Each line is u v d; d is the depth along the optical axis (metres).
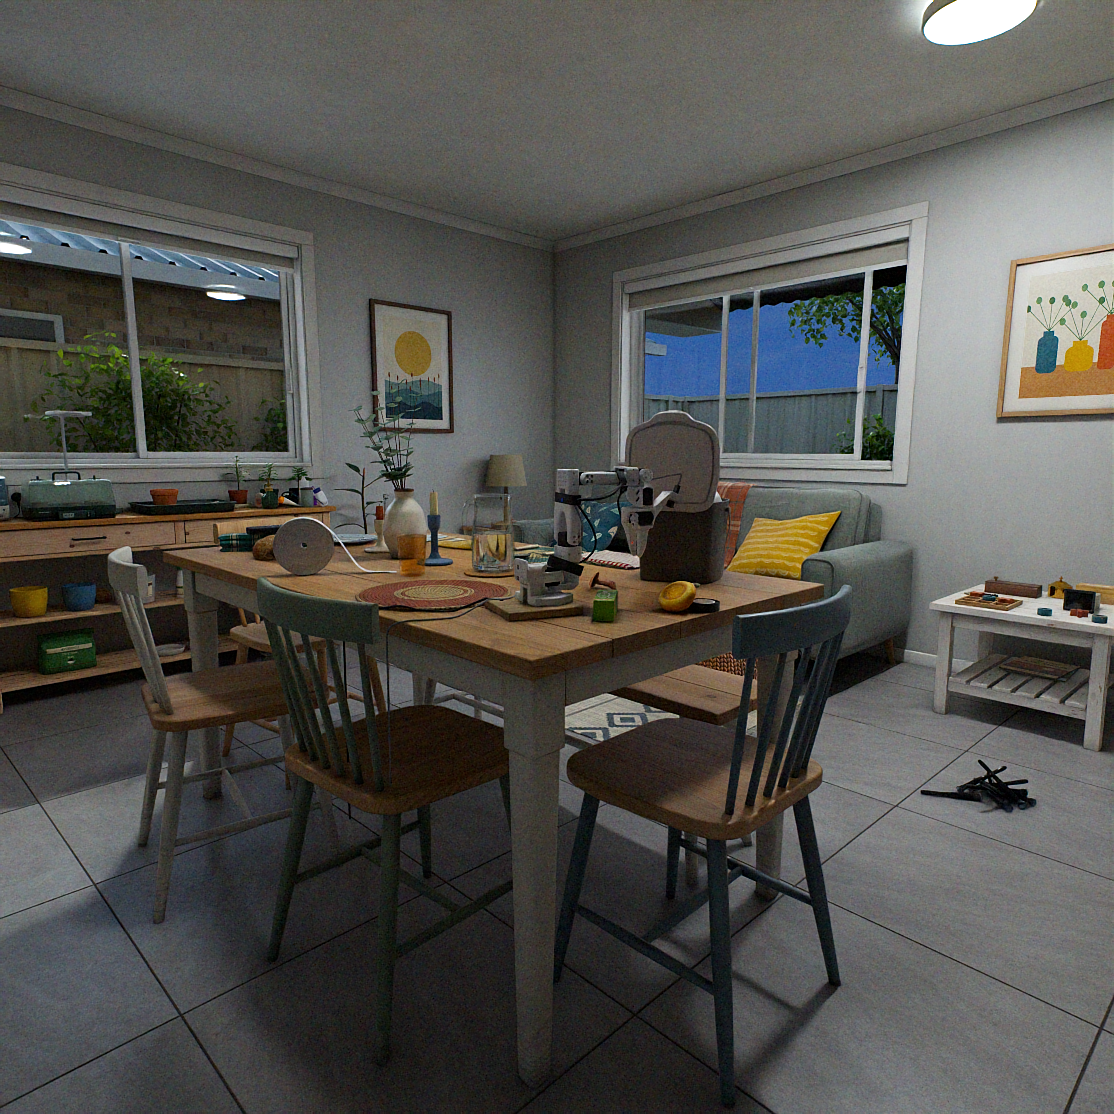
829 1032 1.398
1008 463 3.395
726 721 1.762
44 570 3.371
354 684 3.393
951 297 3.497
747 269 4.227
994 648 3.507
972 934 1.682
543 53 2.748
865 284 3.861
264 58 2.811
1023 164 3.261
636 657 1.335
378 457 4.459
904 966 1.575
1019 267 3.290
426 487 4.716
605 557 2.027
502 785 1.555
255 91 3.066
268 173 3.860
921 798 2.317
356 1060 1.331
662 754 1.505
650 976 1.534
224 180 3.727
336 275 4.169
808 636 1.219
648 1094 1.263
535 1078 1.268
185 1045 1.370
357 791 1.343
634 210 4.512
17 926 1.711
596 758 1.484
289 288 4.081
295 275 4.065
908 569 3.608
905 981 1.532
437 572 1.859
